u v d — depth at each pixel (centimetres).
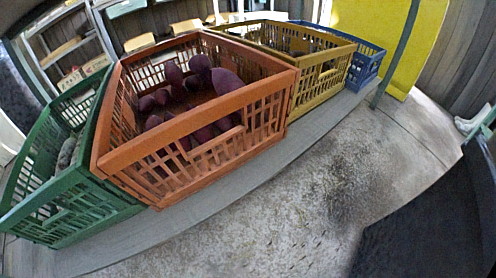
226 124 38.0
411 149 53.2
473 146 7.1
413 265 10.8
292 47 65.3
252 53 33.3
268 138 35.1
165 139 18.2
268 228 41.8
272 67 30.0
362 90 54.9
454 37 41.4
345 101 49.9
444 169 40.3
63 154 29.8
